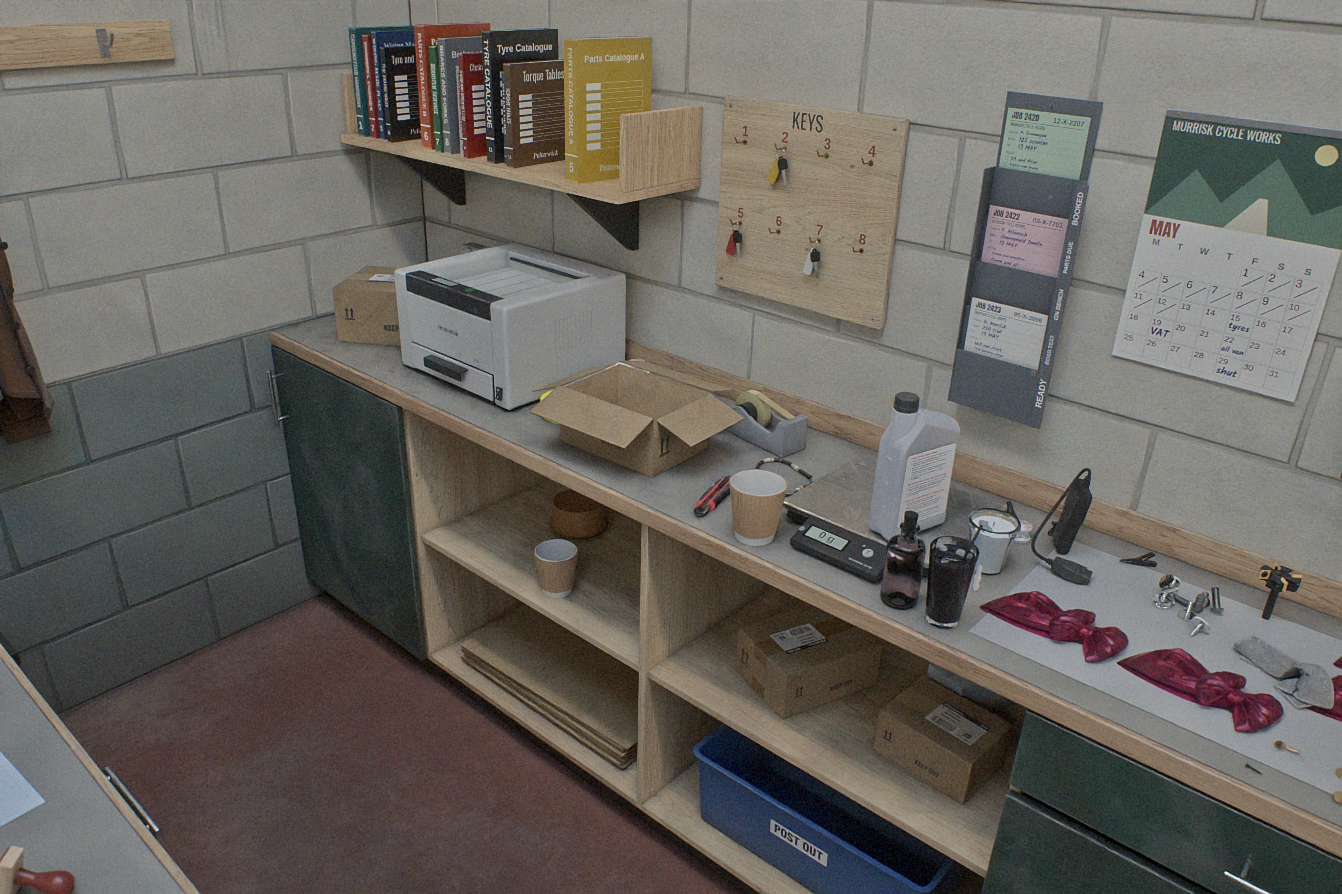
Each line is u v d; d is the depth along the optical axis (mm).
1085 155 1694
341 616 3084
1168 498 1790
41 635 2539
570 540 2593
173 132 2403
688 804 2291
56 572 2520
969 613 1631
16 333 2140
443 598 2728
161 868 1104
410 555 2606
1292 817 1255
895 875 1877
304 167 2690
